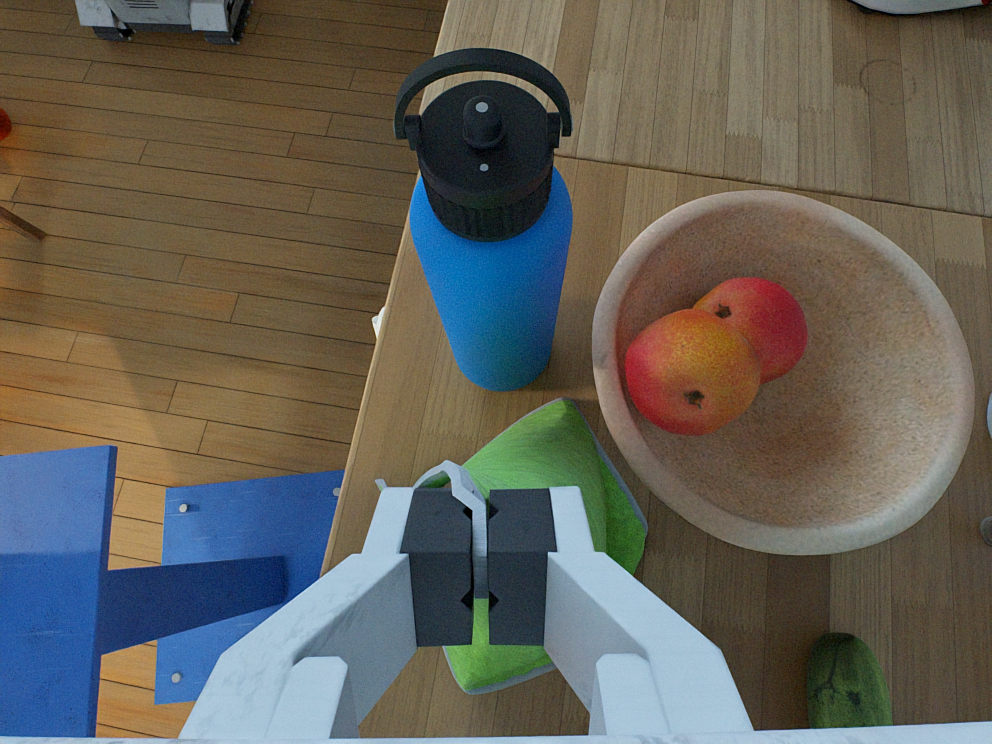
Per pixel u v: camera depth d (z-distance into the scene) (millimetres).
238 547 1243
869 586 375
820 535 314
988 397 412
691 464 353
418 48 1659
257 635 61
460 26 514
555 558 74
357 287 1437
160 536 1263
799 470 363
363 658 70
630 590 68
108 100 1614
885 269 375
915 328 368
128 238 1482
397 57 1650
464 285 240
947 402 342
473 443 404
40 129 1587
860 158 471
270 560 1170
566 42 508
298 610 65
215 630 1194
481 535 80
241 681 56
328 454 1315
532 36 510
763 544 315
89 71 1646
